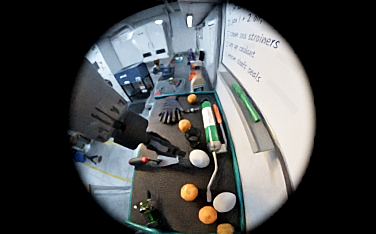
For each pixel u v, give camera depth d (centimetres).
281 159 9.7
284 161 9.0
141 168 31.5
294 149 7.7
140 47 131.1
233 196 19.7
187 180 28.2
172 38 142.6
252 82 17.6
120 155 131.7
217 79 50.8
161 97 59.3
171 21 111.6
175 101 52.3
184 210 21.6
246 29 13.1
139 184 27.4
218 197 20.7
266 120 14.0
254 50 13.6
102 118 8.6
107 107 9.2
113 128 10.6
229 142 34.4
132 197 23.8
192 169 30.6
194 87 60.0
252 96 18.5
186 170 30.5
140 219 18.6
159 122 46.0
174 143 37.9
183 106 51.8
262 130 13.8
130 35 120.2
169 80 83.5
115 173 110.4
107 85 10.2
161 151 13.3
